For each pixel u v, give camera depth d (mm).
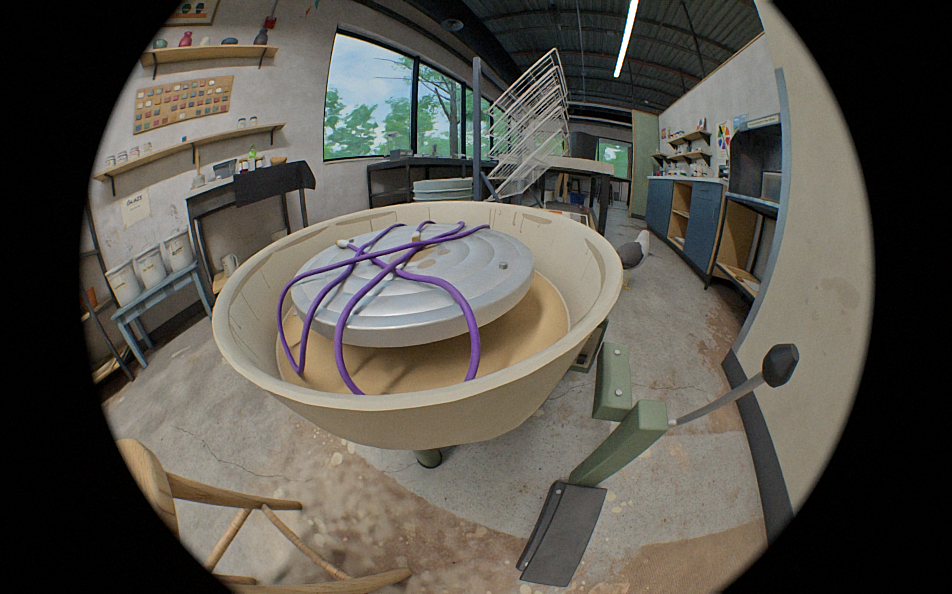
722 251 1032
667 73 2325
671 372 584
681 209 1913
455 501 320
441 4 1233
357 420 69
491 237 332
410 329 147
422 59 2501
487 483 367
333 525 186
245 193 780
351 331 141
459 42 3068
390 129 33157
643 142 3215
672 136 2185
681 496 171
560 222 335
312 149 1586
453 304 171
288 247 282
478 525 261
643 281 1301
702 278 1292
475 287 195
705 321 804
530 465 406
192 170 491
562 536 173
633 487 269
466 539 226
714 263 1012
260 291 196
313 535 135
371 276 214
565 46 2880
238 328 111
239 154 881
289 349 187
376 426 75
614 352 321
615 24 1564
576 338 87
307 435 400
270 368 135
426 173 3316
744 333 399
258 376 54
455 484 364
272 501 125
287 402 65
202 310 767
